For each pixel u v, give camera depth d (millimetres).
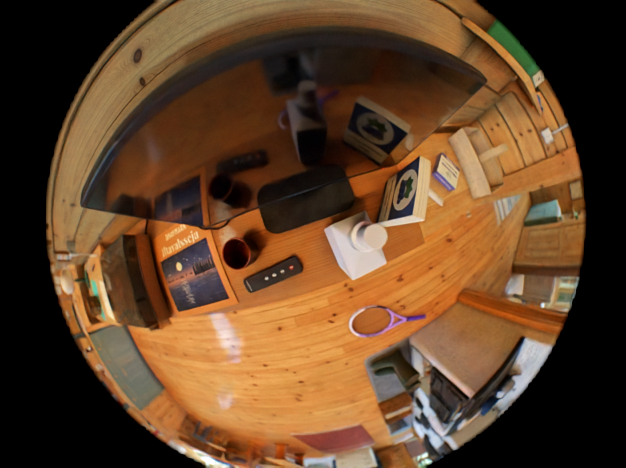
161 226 402
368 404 827
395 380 874
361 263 247
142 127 53
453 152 554
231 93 75
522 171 293
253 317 950
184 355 845
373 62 76
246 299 387
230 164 157
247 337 925
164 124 65
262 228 412
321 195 413
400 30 119
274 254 405
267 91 86
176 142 87
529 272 676
